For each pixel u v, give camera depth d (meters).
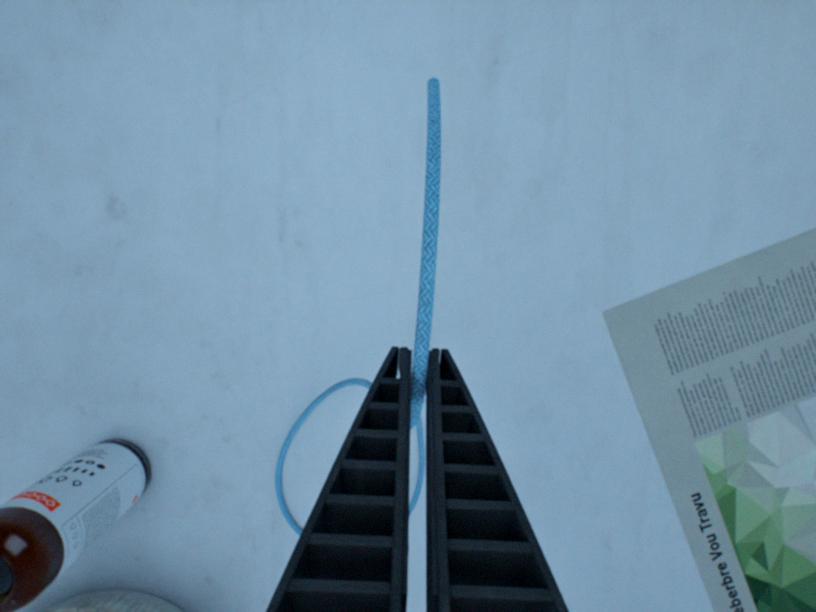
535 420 0.384
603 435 0.385
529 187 0.368
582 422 0.384
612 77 0.362
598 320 0.378
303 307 0.374
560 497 0.389
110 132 0.361
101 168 0.363
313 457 0.384
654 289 0.376
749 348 0.381
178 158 0.363
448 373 0.149
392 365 0.150
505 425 0.384
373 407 0.133
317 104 0.361
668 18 0.360
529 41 0.360
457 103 0.363
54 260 0.368
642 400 0.383
